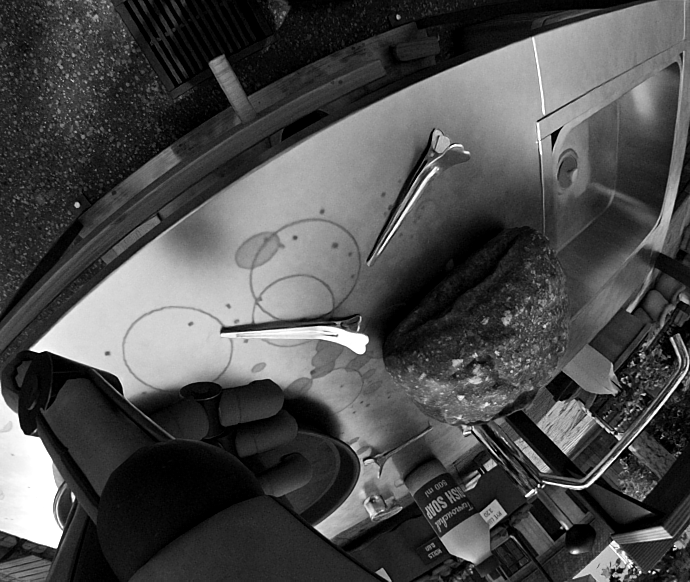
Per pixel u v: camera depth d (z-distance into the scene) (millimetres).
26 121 544
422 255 222
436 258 229
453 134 182
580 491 357
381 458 348
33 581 781
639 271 499
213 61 163
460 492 396
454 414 226
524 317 197
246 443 107
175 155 690
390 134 167
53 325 138
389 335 238
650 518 221
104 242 182
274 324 200
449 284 230
